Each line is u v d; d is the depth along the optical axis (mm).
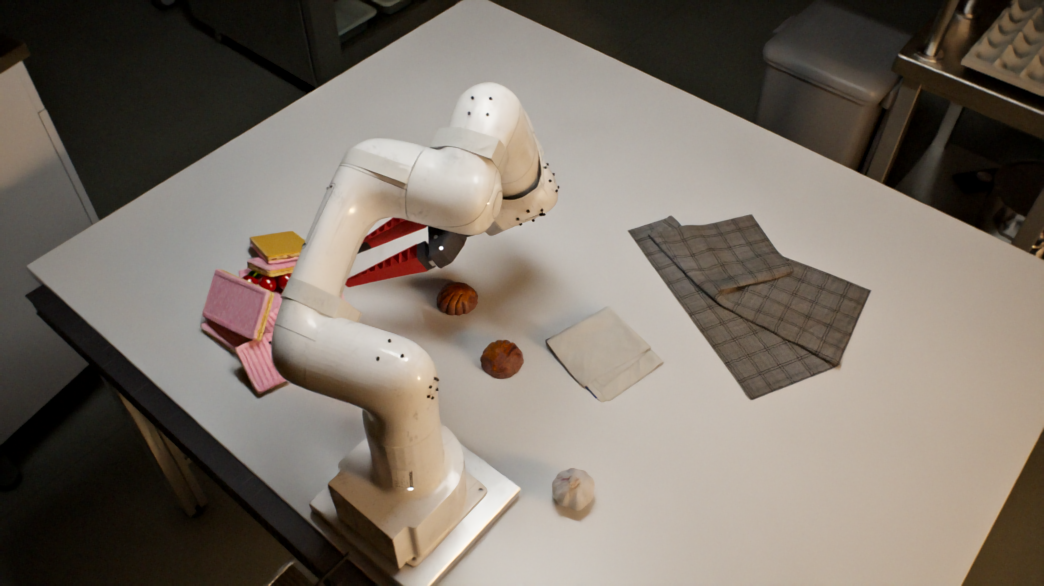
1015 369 1217
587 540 1050
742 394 1188
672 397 1185
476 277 1325
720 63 3012
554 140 1535
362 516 977
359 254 1355
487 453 1127
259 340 1182
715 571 1025
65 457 1996
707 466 1116
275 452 1126
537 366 1217
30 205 1637
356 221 923
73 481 1957
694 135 1546
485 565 1029
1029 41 1672
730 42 3096
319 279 895
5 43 1501
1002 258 1356
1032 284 1321
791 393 1189
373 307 1285
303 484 1097
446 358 1226
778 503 1082
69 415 2070
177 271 1330
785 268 1326
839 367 1218
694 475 1107
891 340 1250
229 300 1217
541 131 1551
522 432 1148
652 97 1617
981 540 1051
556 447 1133
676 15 3207
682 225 1399
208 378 1201
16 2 3255
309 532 1058
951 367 1219
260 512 1075
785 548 1044
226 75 2955
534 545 1045
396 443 905
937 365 1221
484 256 1353
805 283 1318
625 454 1127
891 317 1277
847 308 1286
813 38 2130
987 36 1661
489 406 1174
